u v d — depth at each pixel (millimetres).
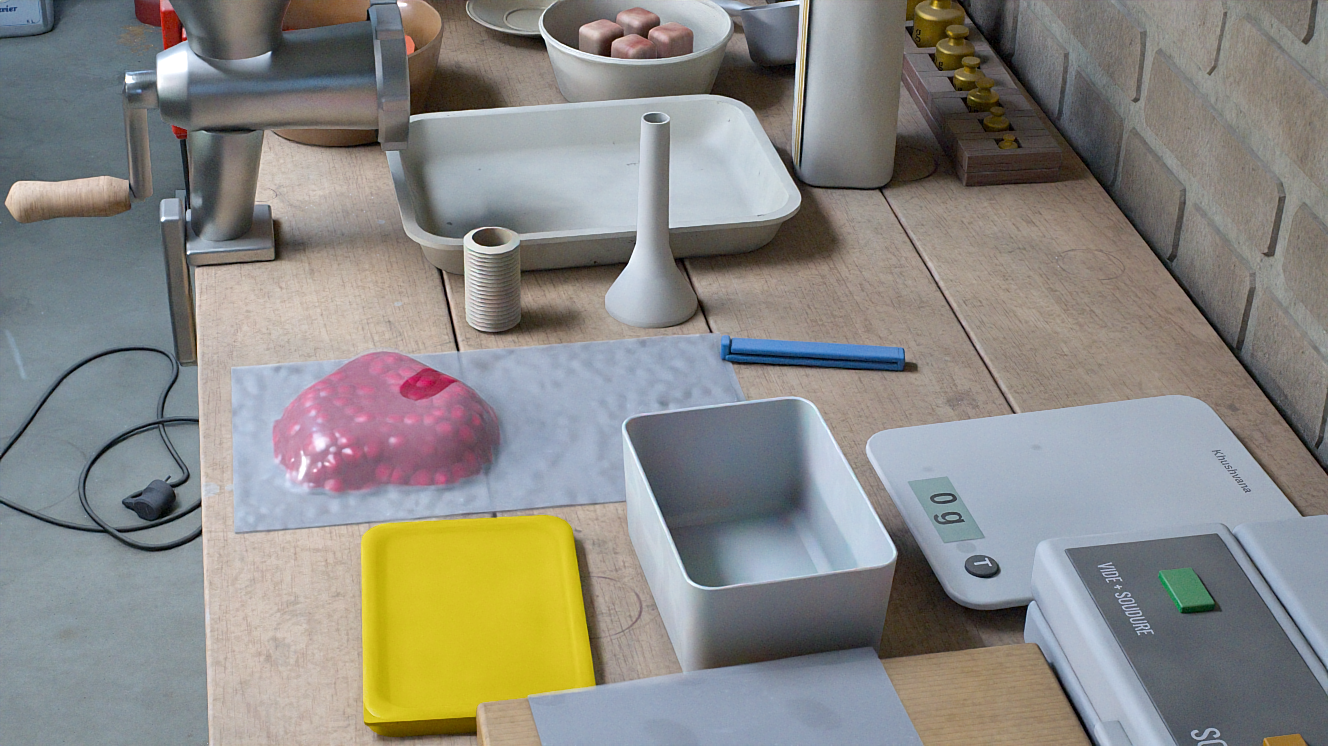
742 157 1593
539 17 1824
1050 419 1300
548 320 1419
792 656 1101
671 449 1207
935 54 1718
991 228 1540
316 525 1223
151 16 3890
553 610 1150
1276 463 1298
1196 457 1269
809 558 1204
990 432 1286
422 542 1198
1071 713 1052
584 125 1612
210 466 1270
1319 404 1331
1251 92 1384
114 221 3277
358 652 1131
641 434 1197
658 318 1412
